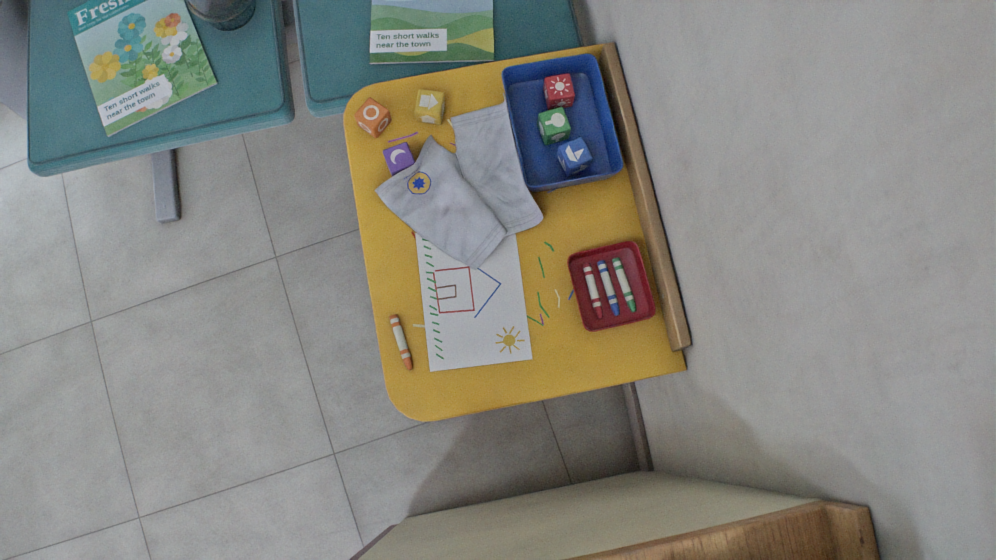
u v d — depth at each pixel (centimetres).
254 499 152.7
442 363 108.6
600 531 80.8
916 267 48.3
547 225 112.9
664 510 86.6
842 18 51.0
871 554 59.4
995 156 38.5
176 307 161.0
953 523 48.3
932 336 47.8
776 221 69.6
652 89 100.2
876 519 59.5
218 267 162.9
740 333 84.9
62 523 151.2
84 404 156.5
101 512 151.8
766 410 80.9
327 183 166.8
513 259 111.8
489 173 113.8
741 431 90.5
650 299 108.7
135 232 164.5
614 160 112.5
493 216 111.4
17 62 133.8
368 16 126.3
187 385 157.5
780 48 61.5
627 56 109.0
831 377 63.9
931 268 46.6
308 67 124.4
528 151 115.0
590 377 108.3
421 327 109.8
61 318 160.4
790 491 77.7
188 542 150.8
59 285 162.0
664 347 109.2
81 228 164.7
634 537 72.1
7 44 128.9
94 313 160.7
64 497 152.4
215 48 125.1
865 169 52.4
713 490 95.1
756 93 68.2
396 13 125.8
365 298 161.5
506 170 114.4
